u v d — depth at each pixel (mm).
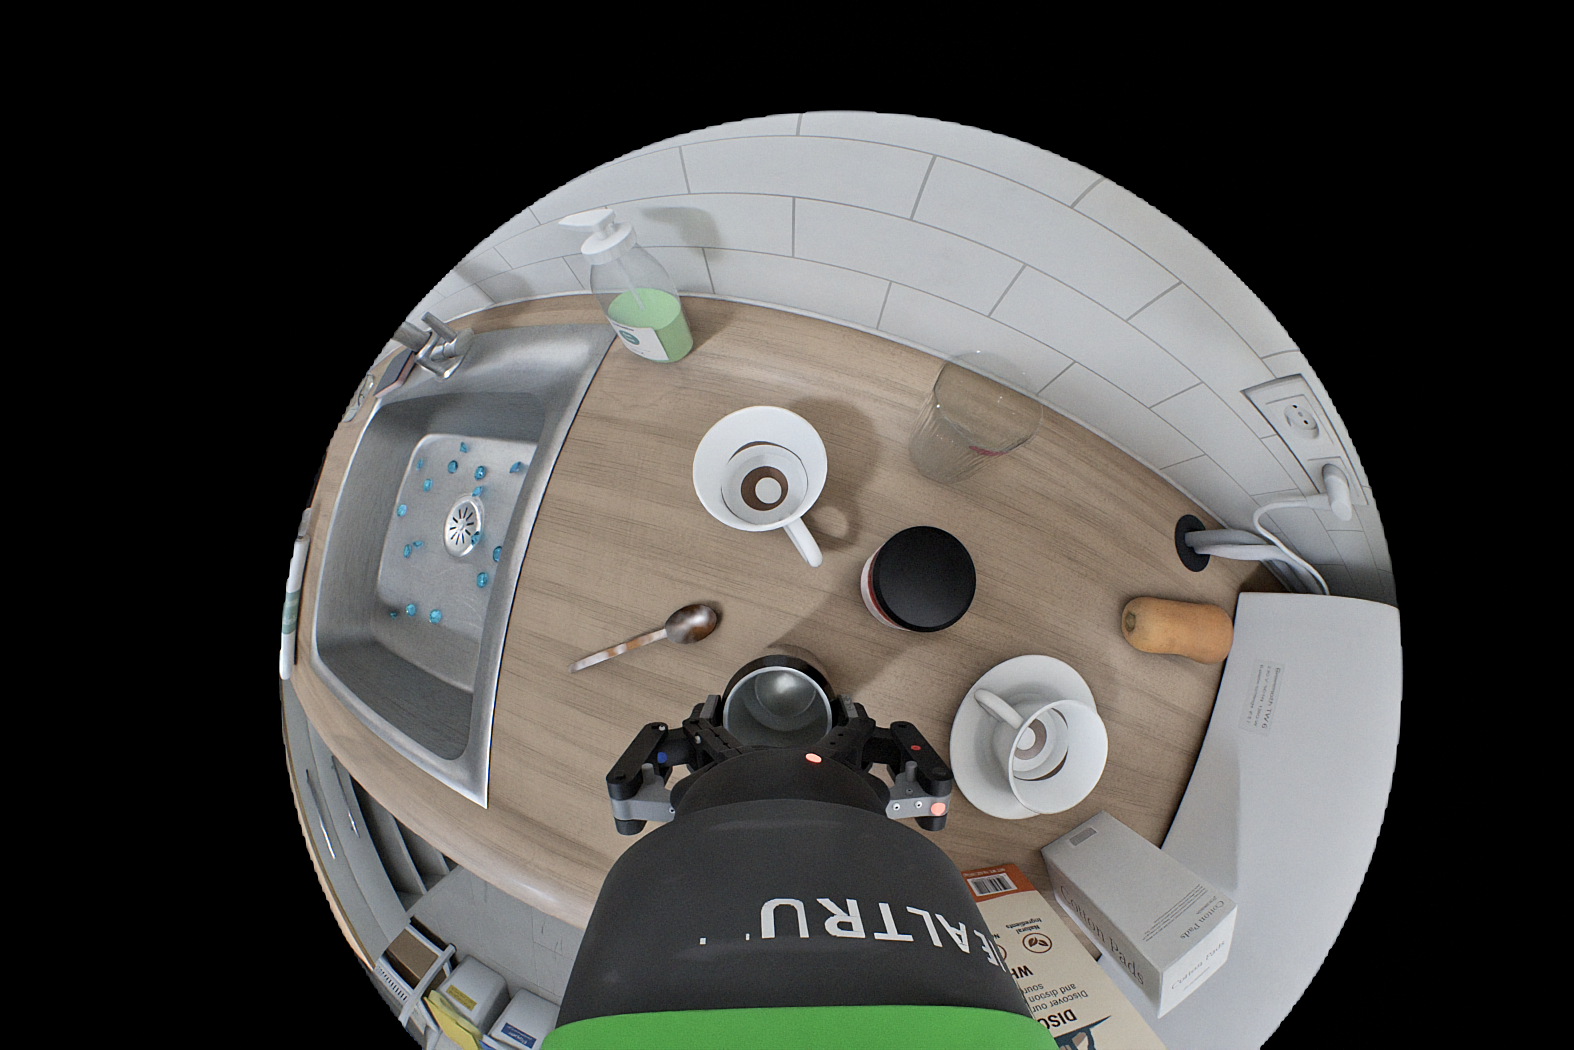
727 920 62
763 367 325
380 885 607
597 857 365
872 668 363
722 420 269
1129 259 133
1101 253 143
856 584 354
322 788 467
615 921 68
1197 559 373
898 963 57
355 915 410
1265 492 270
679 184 146
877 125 76
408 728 342
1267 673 313
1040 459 352
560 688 344
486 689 335
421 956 1064
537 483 318
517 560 325
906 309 284
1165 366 216
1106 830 368
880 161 121
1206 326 146
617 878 83
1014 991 65
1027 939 282
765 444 314
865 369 332
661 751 210
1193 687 393
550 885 365
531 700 343
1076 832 390
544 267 229
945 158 105
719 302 312
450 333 206
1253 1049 103
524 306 284
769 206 182
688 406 324
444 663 477
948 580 279
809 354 326
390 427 327
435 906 1256
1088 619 373
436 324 169
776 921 62
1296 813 232
